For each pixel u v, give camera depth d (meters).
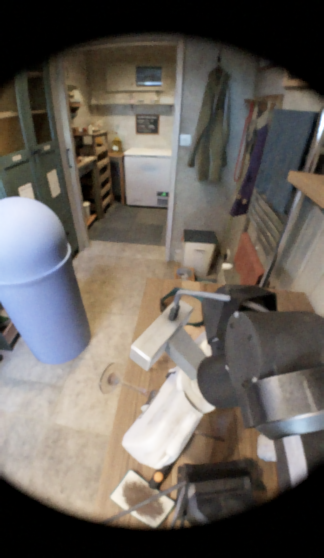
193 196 1.979
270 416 0.100
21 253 0.914
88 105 3.136
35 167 1.534
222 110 1.455
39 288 1.050
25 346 1.553
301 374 0.104
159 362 0.533
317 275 0.684
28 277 0.987
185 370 0.236
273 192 0.830
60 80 1.558
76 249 2.498
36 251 0.952
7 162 1.247
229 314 0.191
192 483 0.236
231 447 0.389
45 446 1.065
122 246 2.672
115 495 0.314
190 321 0.635
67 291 1.207
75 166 2.051
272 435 0.105
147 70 2.881
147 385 0.488
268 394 0.106
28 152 1.426
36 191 1.604
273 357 0.114
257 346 0.116
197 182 1.895
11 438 1.073
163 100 2.964
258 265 0.972
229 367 0.154
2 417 1.157
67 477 0.958
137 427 0.235
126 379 0.498
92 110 3.232
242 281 1.115
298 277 0.804
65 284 1.175
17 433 1.099
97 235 2.875
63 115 1.744
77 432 1.137
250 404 0.118
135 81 2.892
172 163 1.808
